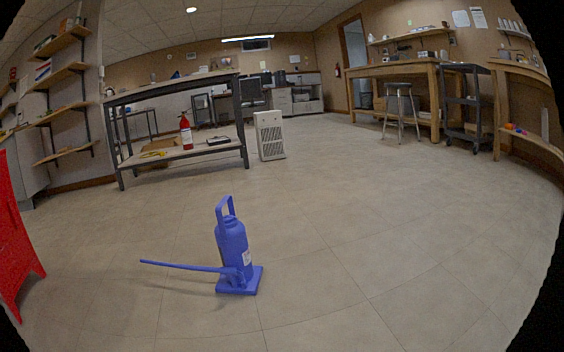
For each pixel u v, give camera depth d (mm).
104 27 2760
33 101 1690
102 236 1110
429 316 458
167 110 5792
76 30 1422
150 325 562
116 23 2830
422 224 897
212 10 3601
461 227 786
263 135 2139
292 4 3770
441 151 1854
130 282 758
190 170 2218
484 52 1474
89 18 1630
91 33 1703
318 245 914
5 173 512
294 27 5470
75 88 1838
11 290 334
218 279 783
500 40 1111
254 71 6071
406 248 779
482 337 270
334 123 4050
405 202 1114
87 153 2058
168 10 3097
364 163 1802
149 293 707
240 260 708
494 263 506
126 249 987
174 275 810
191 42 5548
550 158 745
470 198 982
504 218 702
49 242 1006
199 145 2113
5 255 395
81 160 2058
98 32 1736
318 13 4357
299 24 5218
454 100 1735
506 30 856
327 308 602
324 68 5920
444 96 1861
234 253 695
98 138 2049
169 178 2053
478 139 1528
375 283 655
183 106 5847
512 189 898
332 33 4967
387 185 1351
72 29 1348
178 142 3003
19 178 1399
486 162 1409
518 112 1228
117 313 589
